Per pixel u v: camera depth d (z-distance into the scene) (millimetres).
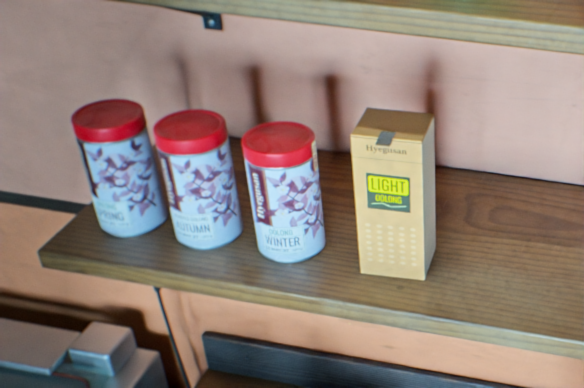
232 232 995
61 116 1244
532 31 702
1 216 1387
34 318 1514
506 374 1343
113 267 965
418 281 951
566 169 1113
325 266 968
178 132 923
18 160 1310
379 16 724
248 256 979
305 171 918
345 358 1387
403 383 1381
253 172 912
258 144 908
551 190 1106
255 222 963
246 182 1103
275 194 918
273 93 1144
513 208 1070
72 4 1133
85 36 1157
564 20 700
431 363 1365
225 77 1146
